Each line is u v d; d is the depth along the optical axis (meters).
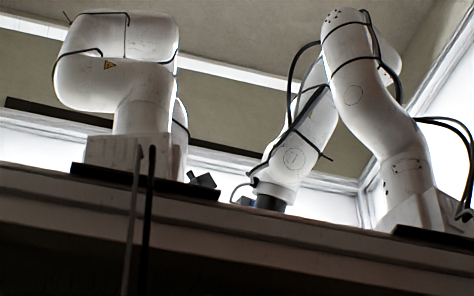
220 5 2.789
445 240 0.979
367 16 1.264
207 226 0.877
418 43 2.840
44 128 2.123
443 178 1.913
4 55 2.623
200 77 2.872
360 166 2.829
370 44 1.283
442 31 2.679
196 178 1.337
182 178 0.974
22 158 2.070
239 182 2.244
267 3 2.783
